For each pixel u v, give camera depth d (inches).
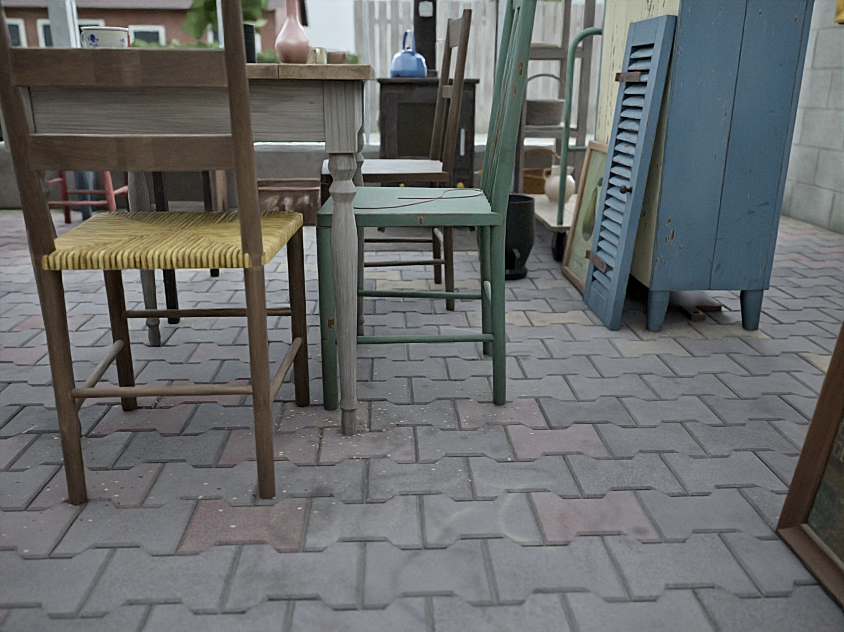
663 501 52.42
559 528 49.10
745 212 83.91
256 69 50.69
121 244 49.35
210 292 103.62
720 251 85.20
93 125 52.62
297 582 43.61
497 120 70.58
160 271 114.55
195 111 52.68
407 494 53.34
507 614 41.16
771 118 80.75
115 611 41.16
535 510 51.29
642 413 66.43
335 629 39.94
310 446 59.91
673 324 90.91
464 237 140.05
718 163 82.00
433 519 50.00
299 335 64.89
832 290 106.37
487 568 45.33
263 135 53.44
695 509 51.48
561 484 54.53
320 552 46.41
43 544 47.08
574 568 45.14
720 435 62.34
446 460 57.84
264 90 52.48
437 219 61.80
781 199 83.65
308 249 130.44
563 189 114.68
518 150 136.35
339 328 58.64
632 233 84.88
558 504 51.90
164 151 44.30
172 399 68.56
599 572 44.79
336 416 65.38
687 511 51.23
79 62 41.89
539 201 139.74
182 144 44.36
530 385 72.33
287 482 54.56
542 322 91.39
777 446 60.49
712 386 72.44
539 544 47.61
